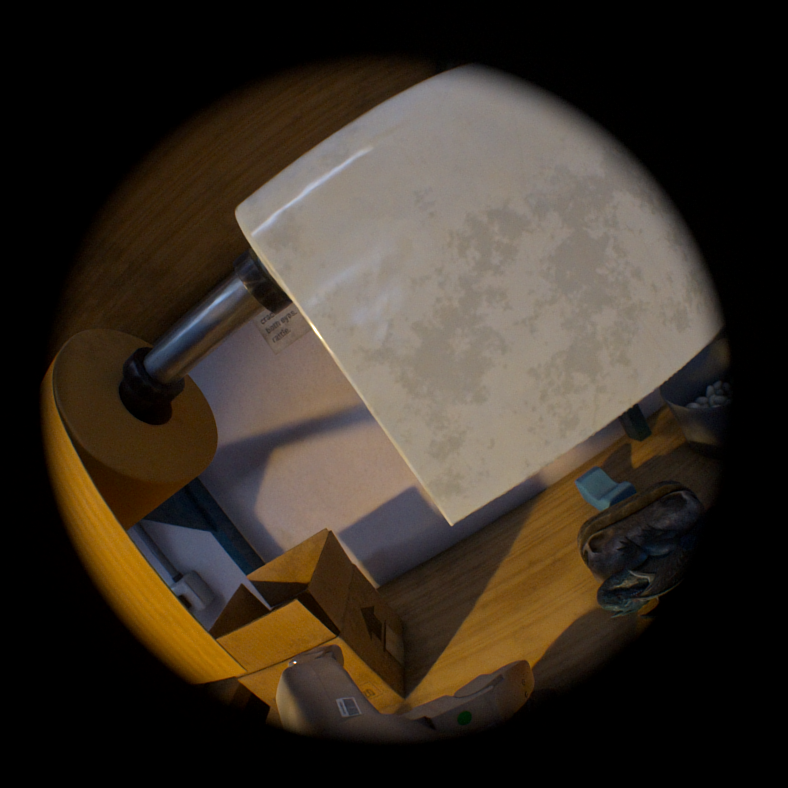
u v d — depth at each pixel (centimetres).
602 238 11.6
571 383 12.5
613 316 12.0
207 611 70.8
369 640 40.0
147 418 20.5
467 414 12.9
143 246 37.6
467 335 12.4
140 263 40.0
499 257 12.0
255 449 63.8
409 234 12.0
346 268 12.3
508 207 11.7
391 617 49.6
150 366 16.7
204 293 58.9
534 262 11.9
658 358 12.1
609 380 12.4
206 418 22.8
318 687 11.6
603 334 12.2
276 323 59.9
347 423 62.1
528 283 12.0
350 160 11.8
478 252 12.0
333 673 12.8
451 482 13.3
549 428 12.8
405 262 12.2
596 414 12.6
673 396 47.5
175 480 16.9
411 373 12.8
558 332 12.2
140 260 39.5
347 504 64.5
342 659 21.4
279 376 61.4
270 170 40.9
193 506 58.8
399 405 13.0
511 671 13.8
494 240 11.9
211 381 62.3
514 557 50.4
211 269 53.5
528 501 61.4
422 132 11.4
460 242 12.0
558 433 12.8
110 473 13.8
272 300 16.1
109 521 12.6
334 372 60.8
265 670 36.6
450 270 12.1
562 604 37.0
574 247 11.7
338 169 11.8
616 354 12.2
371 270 12.3
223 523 61.7
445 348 12.6
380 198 11.9
